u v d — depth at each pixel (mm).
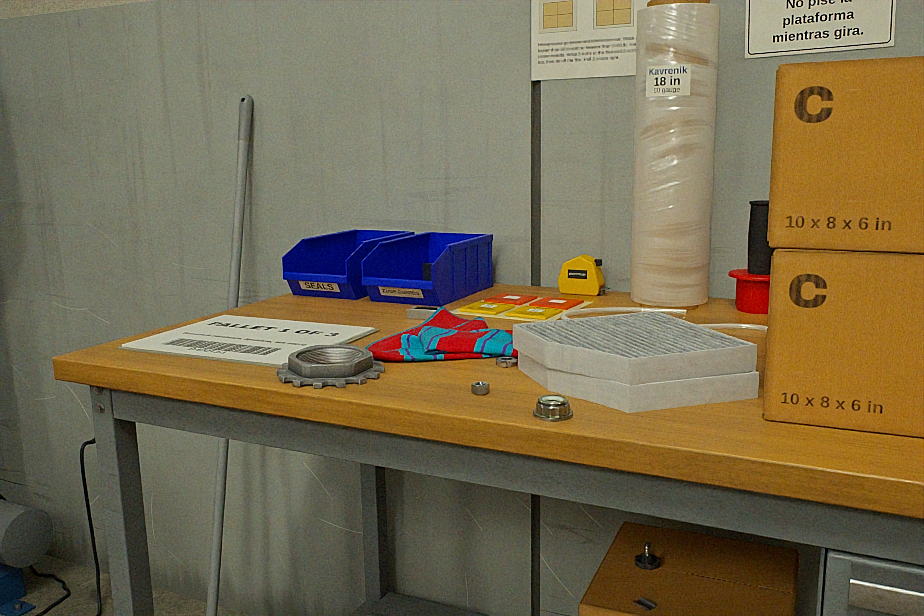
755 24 1359
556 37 1510
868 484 693
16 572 2226
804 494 718
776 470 725
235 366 1067
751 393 895
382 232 1696
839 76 746
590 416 850
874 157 745
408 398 920
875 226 755
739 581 1258
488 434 848
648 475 813
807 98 761
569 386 915
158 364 1084
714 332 959
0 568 2232
